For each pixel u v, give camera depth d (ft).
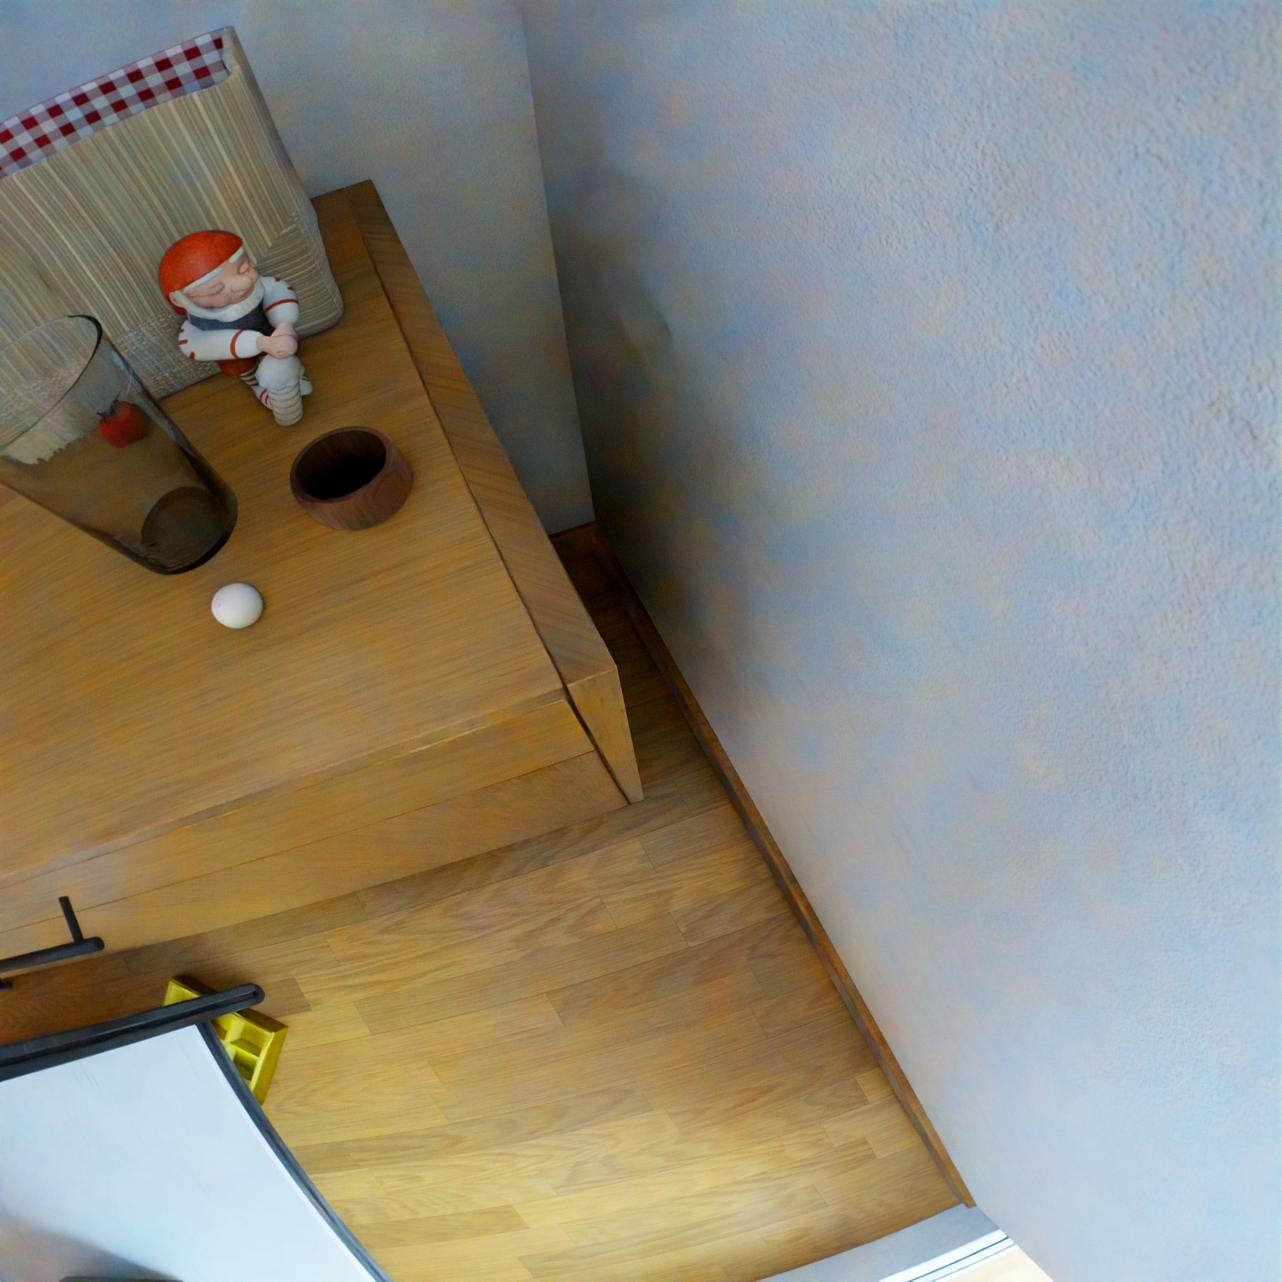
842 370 0.853
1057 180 0.379
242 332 0.781
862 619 1.198
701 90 0.686
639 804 3.441
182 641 0.881
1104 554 0.585
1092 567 0.610
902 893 1.657
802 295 0.829
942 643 0.972
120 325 0.814
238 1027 2.886
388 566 0.916
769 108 0.608
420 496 0.950
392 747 0.846
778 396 1.065
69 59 0.619
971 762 1.038
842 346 0.819
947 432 0.725
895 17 0.365
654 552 2.604
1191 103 0.237
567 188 1.381
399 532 0.932
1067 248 0.421
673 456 1.777
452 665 0.873
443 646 0.881
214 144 0.605
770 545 1.449
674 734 3.554
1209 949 0.592
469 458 0.970
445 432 0.988
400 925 3.219
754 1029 3.063
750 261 0.891
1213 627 0.486
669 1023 3.076
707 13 0.546
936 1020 1.830
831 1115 2.882
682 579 2.383
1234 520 0.420
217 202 0.711
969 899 1.255
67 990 2.949
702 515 1.801
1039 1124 1.268
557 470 3.032
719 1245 2.580
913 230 0.567
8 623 0.889
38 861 0.767
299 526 0.937
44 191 0.533
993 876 1.113
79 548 0.932
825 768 1.832
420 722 0.849
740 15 0.508
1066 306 0.464
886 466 0.885
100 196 0.594
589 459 2.933
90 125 0.704
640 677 3.646
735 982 3.148
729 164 0.765
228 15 0.695
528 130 1.311
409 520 0.938
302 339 1.063
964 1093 1.843
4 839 0.774
